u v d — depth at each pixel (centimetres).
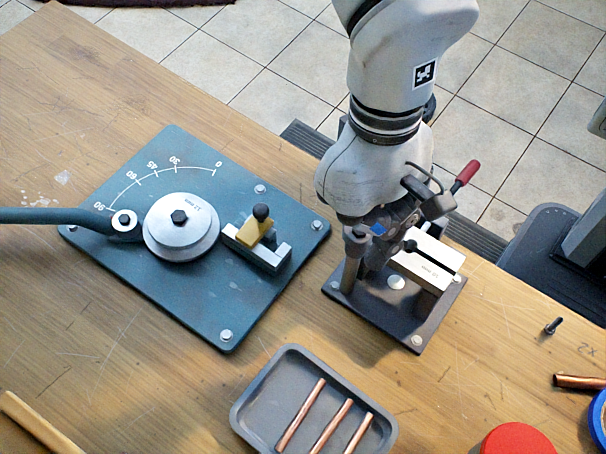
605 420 75.8
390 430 72.9
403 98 45.7
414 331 79.1
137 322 79.1
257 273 81.9
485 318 81.5
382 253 65.1
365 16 41.3
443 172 201.9
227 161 90.8
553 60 229.1
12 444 28.7
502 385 77.2
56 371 75.6
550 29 237.0
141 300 80.6
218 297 80.0
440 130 210.6
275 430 72.8
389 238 59.6
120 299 80.5
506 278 84.6
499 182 200.8
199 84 215.9
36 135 93.0
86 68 100.0
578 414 75.9
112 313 79.5
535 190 199.8
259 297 80.2
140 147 92.8
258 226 80.7
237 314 78.9
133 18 230.1
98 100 96.9
